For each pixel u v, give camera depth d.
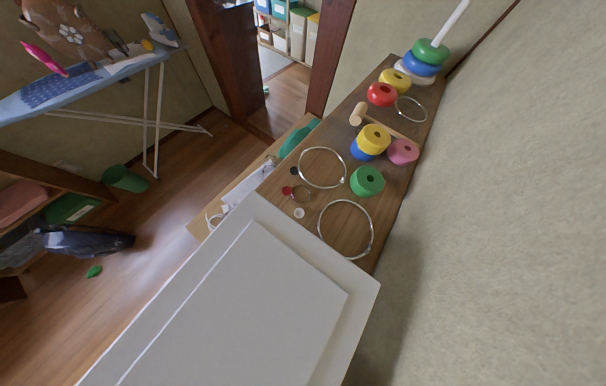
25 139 0.764
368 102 0.293
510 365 0.050
